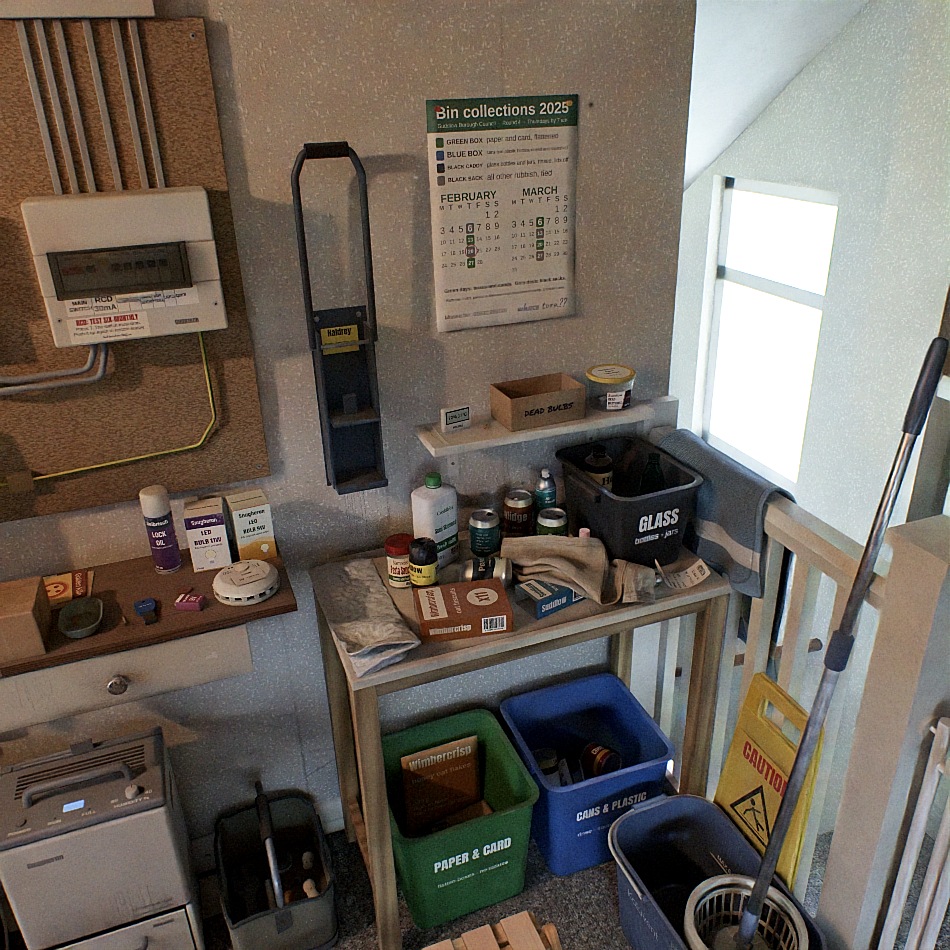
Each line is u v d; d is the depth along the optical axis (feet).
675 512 5.461
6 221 4.321
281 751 6.349
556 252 5.532
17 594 4.469
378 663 4.717
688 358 10.597
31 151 4.241
